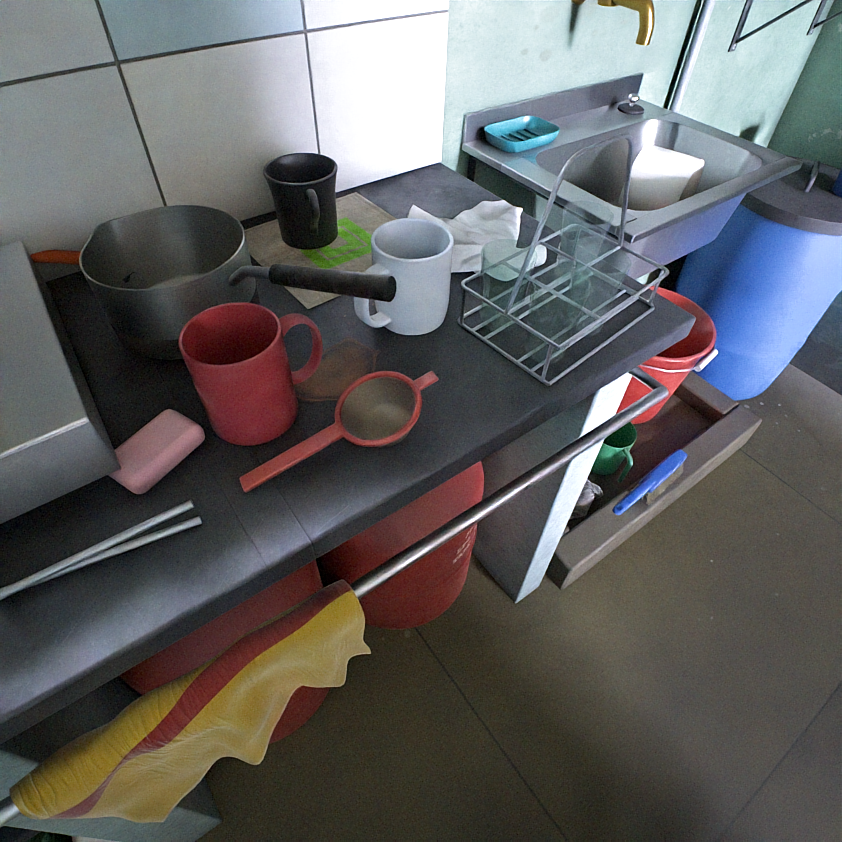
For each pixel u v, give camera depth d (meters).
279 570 0.410
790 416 1.596
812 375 1.711
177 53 0.568
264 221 0.735
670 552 1.290
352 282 0.448
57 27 0.494
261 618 0.706
